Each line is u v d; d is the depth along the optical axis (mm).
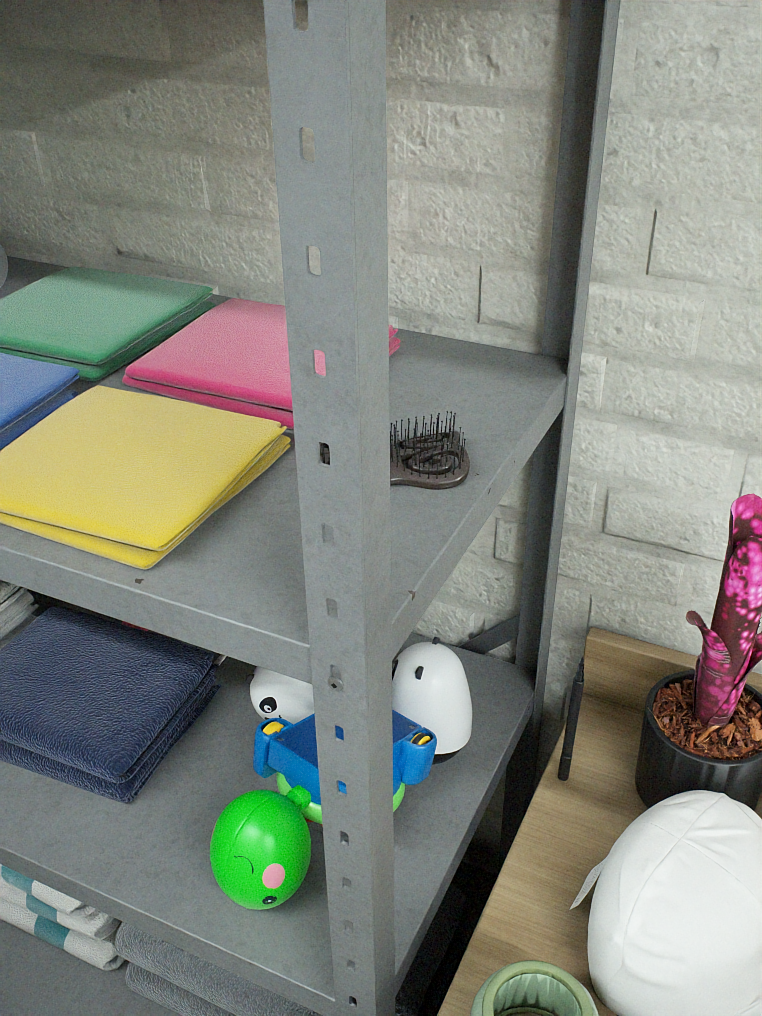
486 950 837
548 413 841
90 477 693
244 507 707
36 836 936
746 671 885
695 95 760
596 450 955
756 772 885
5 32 1002
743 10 719
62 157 1049
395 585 633
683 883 766
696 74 751
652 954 747
